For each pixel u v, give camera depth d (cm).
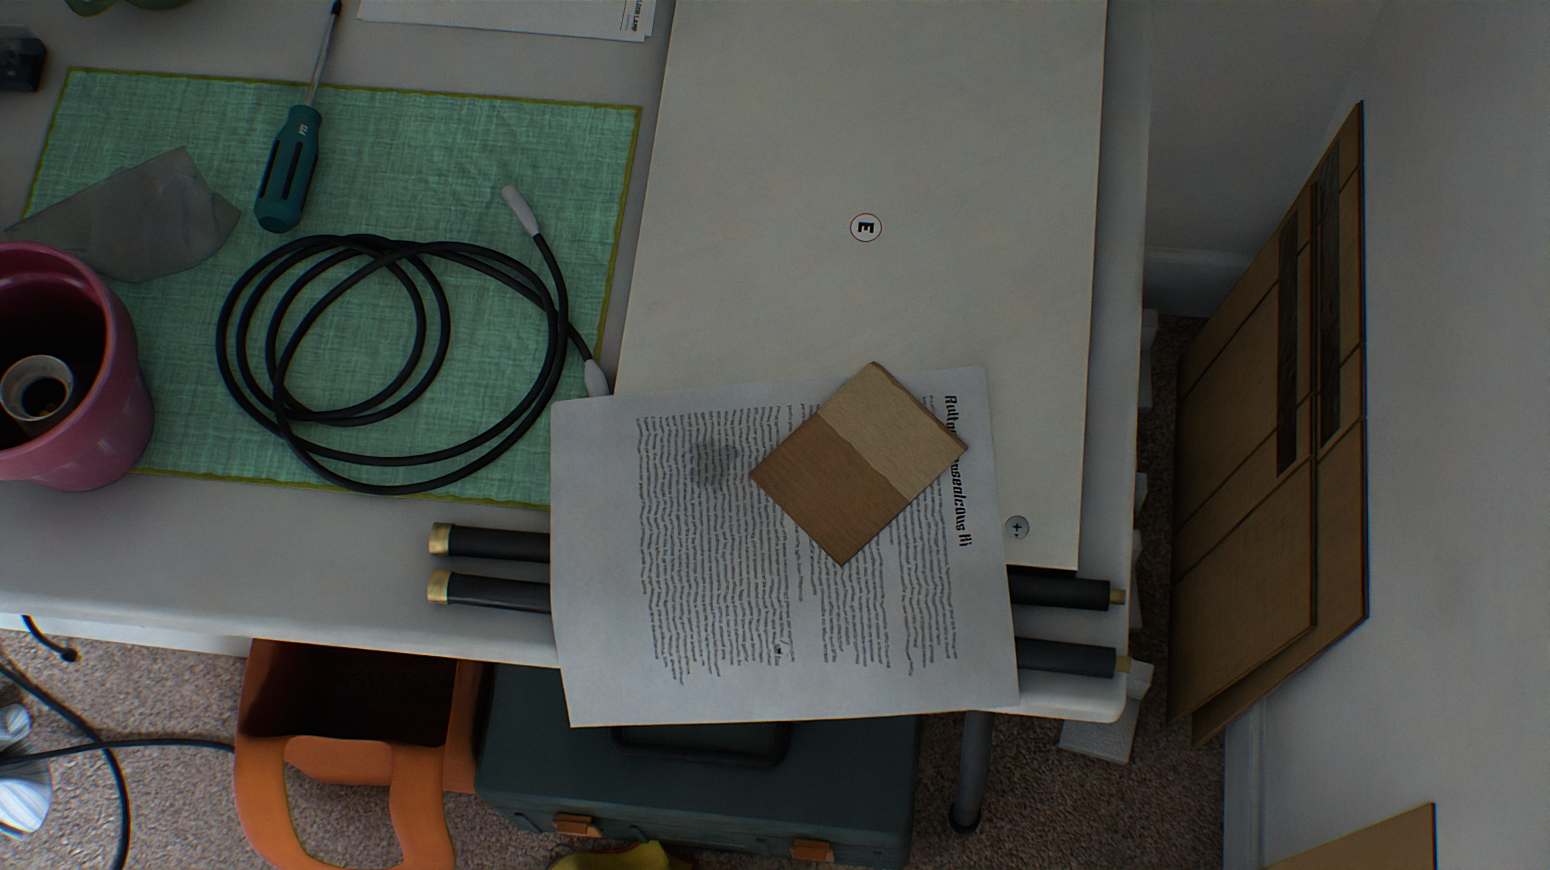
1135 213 116.5
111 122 122.9
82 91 124.0
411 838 157.8
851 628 105.0
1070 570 106.1
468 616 108.4
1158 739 175.3
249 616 109.2
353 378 114.7
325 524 111.1
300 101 122.8
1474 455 106.3
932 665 104.2
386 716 179.9
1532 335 97.5
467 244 117.0
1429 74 124.2
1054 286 113.0
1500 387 102.4
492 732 159.6
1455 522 109.0
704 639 105.8
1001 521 107.3
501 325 115.6
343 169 120.6
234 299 116.7
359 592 109.3
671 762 157.7
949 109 118.3
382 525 110.9
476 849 174.6
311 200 119.8
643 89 121.9
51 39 125.9
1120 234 116.0
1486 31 111.2
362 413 113.7
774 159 117.5
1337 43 146.0
